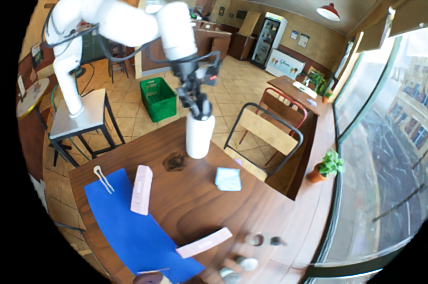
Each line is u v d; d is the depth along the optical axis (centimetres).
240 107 217.2
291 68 374.0
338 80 188.9
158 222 21.6
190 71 29.3
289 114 103.7
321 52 354.7
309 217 41.0
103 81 147.8
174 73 28.9
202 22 242.1
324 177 53.9
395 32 35.9
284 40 418.6
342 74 176.7
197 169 43.2
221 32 298.9
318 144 93.9
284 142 72.5
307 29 357.3
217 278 10.1
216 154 51.7
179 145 49.1
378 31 68.3
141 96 160.6
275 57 394.4
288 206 37.6
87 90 115.0
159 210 25.1
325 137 105.3
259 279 13.0
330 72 348.1
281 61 386.7
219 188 39.4
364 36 116.0
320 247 23.7
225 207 33.7
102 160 26.8
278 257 22.9
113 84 154.0
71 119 25.2
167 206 27.5
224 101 217.8
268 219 32.2
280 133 73.2
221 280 9.5
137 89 169.0
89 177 18.2
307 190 55.8
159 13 20.6
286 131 125.4
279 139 74.0
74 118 26.9
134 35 16.8
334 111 165.3
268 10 411.9
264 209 35.6
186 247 15.3
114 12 12.5
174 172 38.7
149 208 24.1
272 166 136.1
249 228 28.4
